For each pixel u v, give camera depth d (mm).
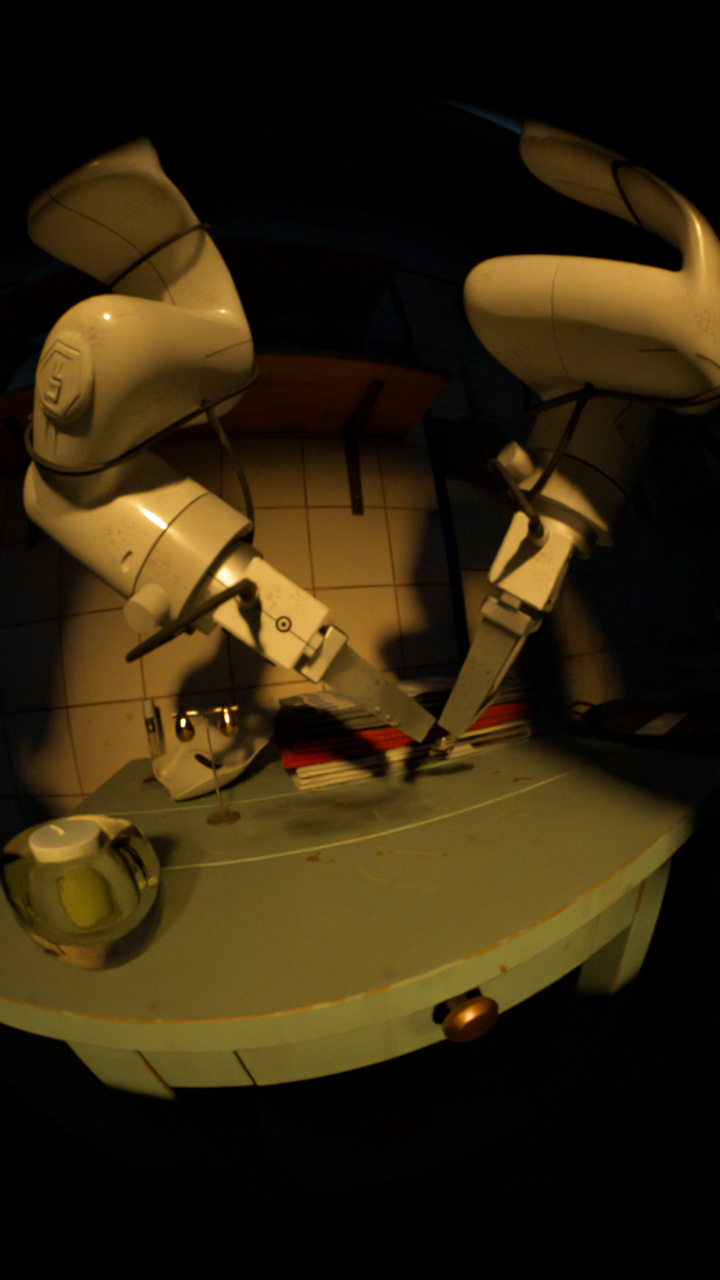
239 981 113
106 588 550
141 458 154
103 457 124
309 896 180
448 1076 312
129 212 69
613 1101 245
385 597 698
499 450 781
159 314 96
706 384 77
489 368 812
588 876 152
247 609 163
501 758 389
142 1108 95
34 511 144
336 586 671
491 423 778
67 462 120
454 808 279
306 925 154
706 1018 274
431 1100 265
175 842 249
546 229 720
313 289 572
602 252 757
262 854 232
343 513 678
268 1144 225
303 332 654
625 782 252
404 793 329
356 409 593
